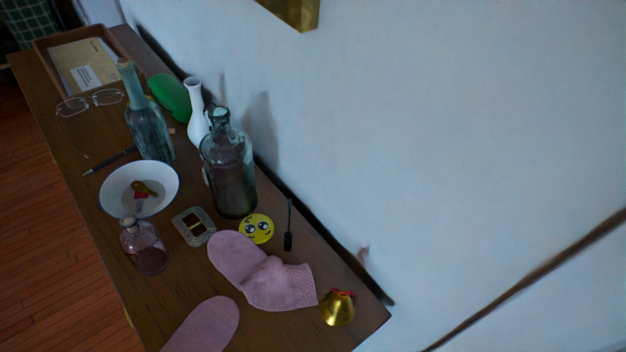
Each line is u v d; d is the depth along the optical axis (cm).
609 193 21.8
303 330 47.2
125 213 55.8
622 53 18.2
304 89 43.8
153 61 83.6
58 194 157.2
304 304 49.0
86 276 134.5
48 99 73.6
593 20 18.5
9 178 161.5
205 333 46.0
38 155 170.8
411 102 31.0
